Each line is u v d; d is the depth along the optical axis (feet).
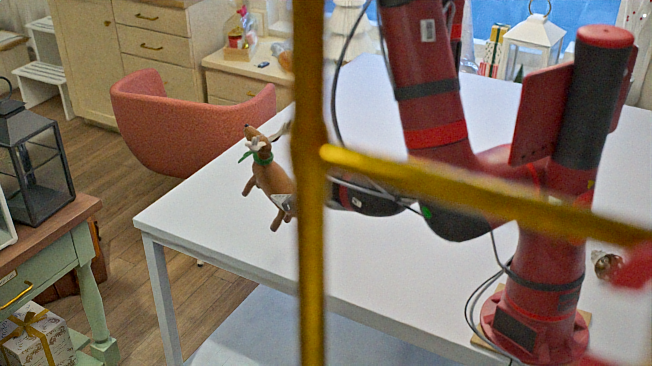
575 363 1.141
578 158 3.362
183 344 7.700
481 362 4.093
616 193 5.590
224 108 7.540
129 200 10.265
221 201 5.463
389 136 6.444
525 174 3.526
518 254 3.888
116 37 10.663
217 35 10.545
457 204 1.226
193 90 10.415
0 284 5.143
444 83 3.275
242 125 7.763
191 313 8.139
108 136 12.050
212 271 8.821
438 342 4.197
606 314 4.345
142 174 10.925
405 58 3.291
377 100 7.146
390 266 4.756
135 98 7.623
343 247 4.943
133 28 10.381
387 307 4.393
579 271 3.759
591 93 3.164
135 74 8.591
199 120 7.558
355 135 6.459
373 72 7.807
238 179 5.758
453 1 3.667
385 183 1.283
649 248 0.971
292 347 6.673
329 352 6.617
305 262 1.497
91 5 10.615
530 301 3.847
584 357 1.125
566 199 3.499
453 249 4.928
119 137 12.019
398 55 3.316
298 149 1.321
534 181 3.545
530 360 3.920
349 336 6.805
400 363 6.498
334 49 9.589
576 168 3.394
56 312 8.145
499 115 6.846
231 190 5.607
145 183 10.688
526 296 3.855
